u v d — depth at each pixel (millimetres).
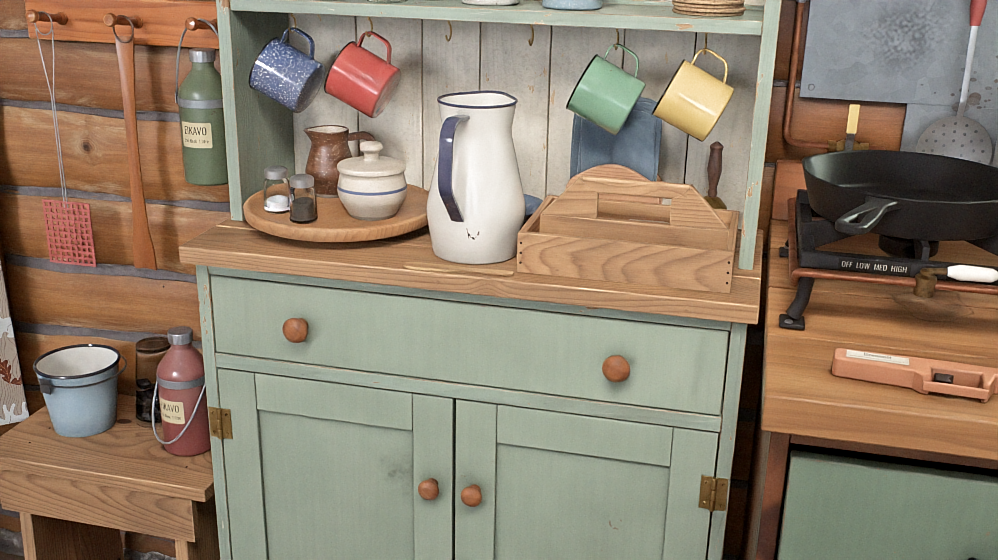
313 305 1488
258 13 1581
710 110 1381
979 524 1049
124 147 1858
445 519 1553
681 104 1386
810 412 1020
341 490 1590
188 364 1741
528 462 1495
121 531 2165
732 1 1363
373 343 1485
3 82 1879
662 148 1603
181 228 1887
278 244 1501
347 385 1520
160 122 1837
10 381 2005
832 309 1247
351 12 1455
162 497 1723
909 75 1496
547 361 1428
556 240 1381
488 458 1501
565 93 1611
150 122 1842
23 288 2014
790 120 1551
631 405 1422
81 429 1834
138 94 1819
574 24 1387
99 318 1997
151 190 1883
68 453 1789
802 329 1183
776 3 1314
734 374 1369
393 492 1568
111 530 2076
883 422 1006
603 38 1570
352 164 1495
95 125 1867
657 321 1370
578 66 1593
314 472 1592
